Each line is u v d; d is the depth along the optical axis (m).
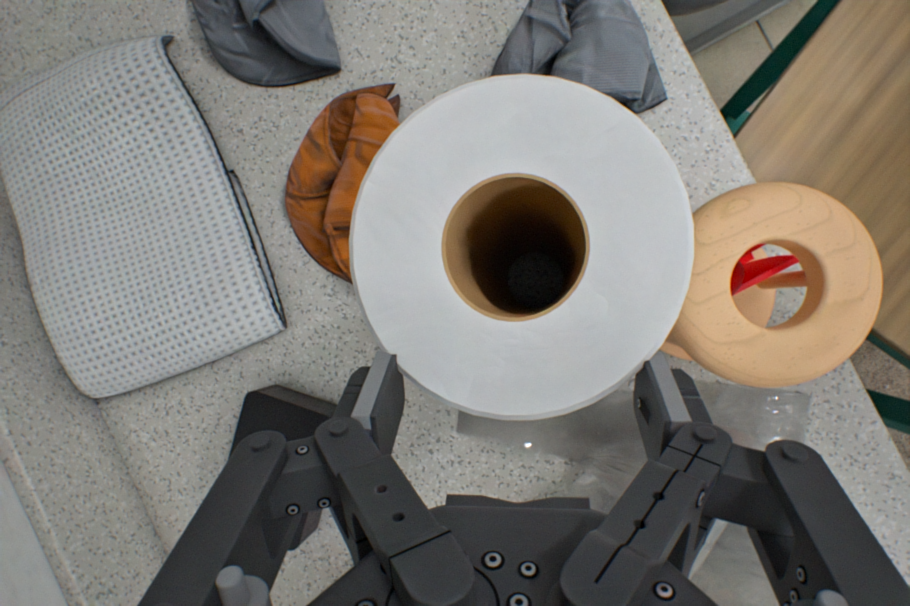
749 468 0.139
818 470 0.130
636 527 0.112
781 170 0.495
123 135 0.476
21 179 0.485
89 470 0.472
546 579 0.110
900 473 0.421
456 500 0.130
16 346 0.464
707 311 0.283
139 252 0.472
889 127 0.482
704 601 0.105
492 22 0.455
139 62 0.458
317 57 0.457
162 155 0.481
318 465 0.147
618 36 0.389
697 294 0.283
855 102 0.485
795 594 0.120
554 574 0.111
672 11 0.923
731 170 0.432
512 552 0.116
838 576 0.107
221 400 0.495
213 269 0.465
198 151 0.481
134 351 0.461
